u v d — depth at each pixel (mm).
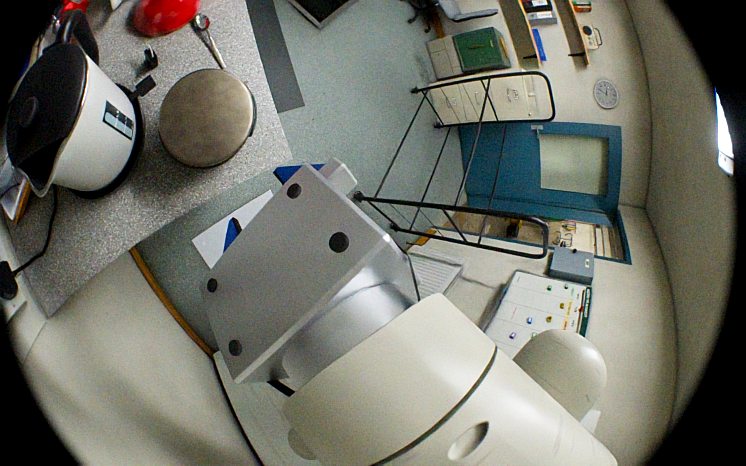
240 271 81
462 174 2853
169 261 940
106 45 131
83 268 178
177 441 260
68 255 154
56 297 123
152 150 257
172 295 953
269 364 67
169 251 938
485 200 2825
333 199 78
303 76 1301
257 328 68
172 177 290
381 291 75
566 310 1027
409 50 1921
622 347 592
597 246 3378
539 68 1653
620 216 1411
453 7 1619
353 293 71
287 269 73
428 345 51
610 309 836
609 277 1020
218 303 79
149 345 490
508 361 54
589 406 56
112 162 168
